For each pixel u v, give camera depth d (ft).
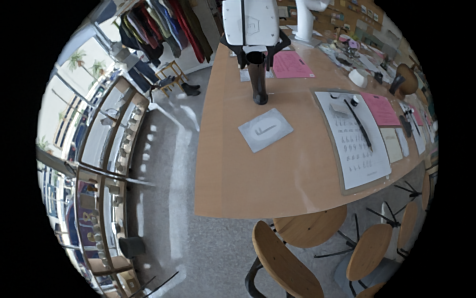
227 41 0.559
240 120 1.060
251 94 1.152
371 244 0.647
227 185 0.874
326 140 0.811
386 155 0.548
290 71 1.175
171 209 3.430
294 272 0.615
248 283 0.445
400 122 0.532
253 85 0.948
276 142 0.909
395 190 1.518
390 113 0.634
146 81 5.222
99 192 2.413
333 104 0.872
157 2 1.199
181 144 4.300
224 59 1.598
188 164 3.905
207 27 3.732
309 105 0.960
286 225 1.502
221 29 5.258
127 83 3.997
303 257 2.050
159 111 5.621
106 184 3.579
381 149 0.590
